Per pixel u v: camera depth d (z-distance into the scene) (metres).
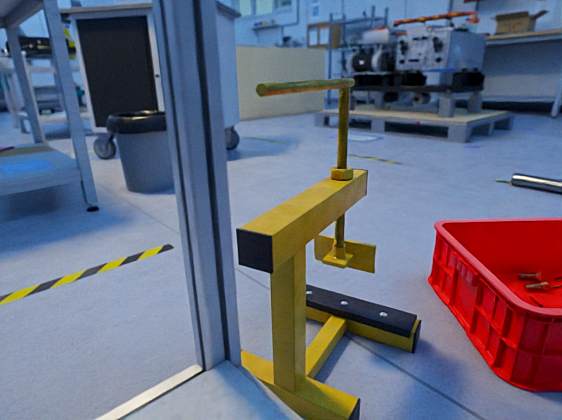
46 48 3.236
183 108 0.314
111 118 1.770
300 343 0.600
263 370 0.664
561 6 4.468
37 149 2.028
